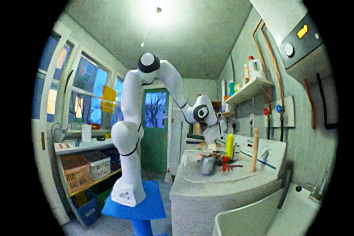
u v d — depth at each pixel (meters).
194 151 0.953
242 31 0.736
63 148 0.233
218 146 1.147
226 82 1.571
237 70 1.085
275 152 0.327
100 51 0.829
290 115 0.294
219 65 1.646
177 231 0.281
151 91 2.364
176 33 0.996
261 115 0.643
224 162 0.430
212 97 2.227
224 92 1.567
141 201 0.362
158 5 0.558
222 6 0.525
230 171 0.454
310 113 0.129
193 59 1.569
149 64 0.370
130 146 0.342
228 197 0.277
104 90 0.904
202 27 0.872
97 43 0.702
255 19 0.427
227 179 0.375
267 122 0.541
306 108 0.160
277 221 0.134
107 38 0.752
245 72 0.678
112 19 0.508
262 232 0.176
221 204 0.278
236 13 0.548
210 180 0.385
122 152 0.329
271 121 0.491
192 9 0.632
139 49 1.222
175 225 0.284
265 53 0.472
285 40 0.123
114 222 0.516
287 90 0.314
